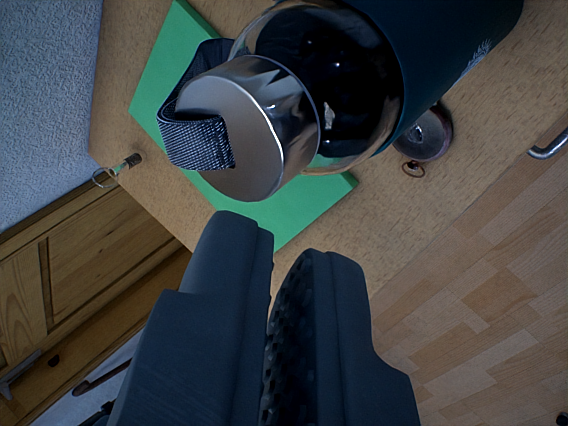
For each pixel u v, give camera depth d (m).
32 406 1.368
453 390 1.789
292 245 0.524
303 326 0.073
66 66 0.531
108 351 1.547
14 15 0.422
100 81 0.575
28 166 0.603
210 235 0.077
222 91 0.137
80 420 1.768
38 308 1.203
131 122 0.580
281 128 0.135
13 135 0.539
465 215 1.372
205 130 0.144
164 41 0.459
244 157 0.146
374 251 0.459
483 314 1.518
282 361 0.076
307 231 0.499
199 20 0.426
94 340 1.546
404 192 0.403
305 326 0.070
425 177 0.384
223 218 0.081
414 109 0.174
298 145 0.141
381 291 1.739
